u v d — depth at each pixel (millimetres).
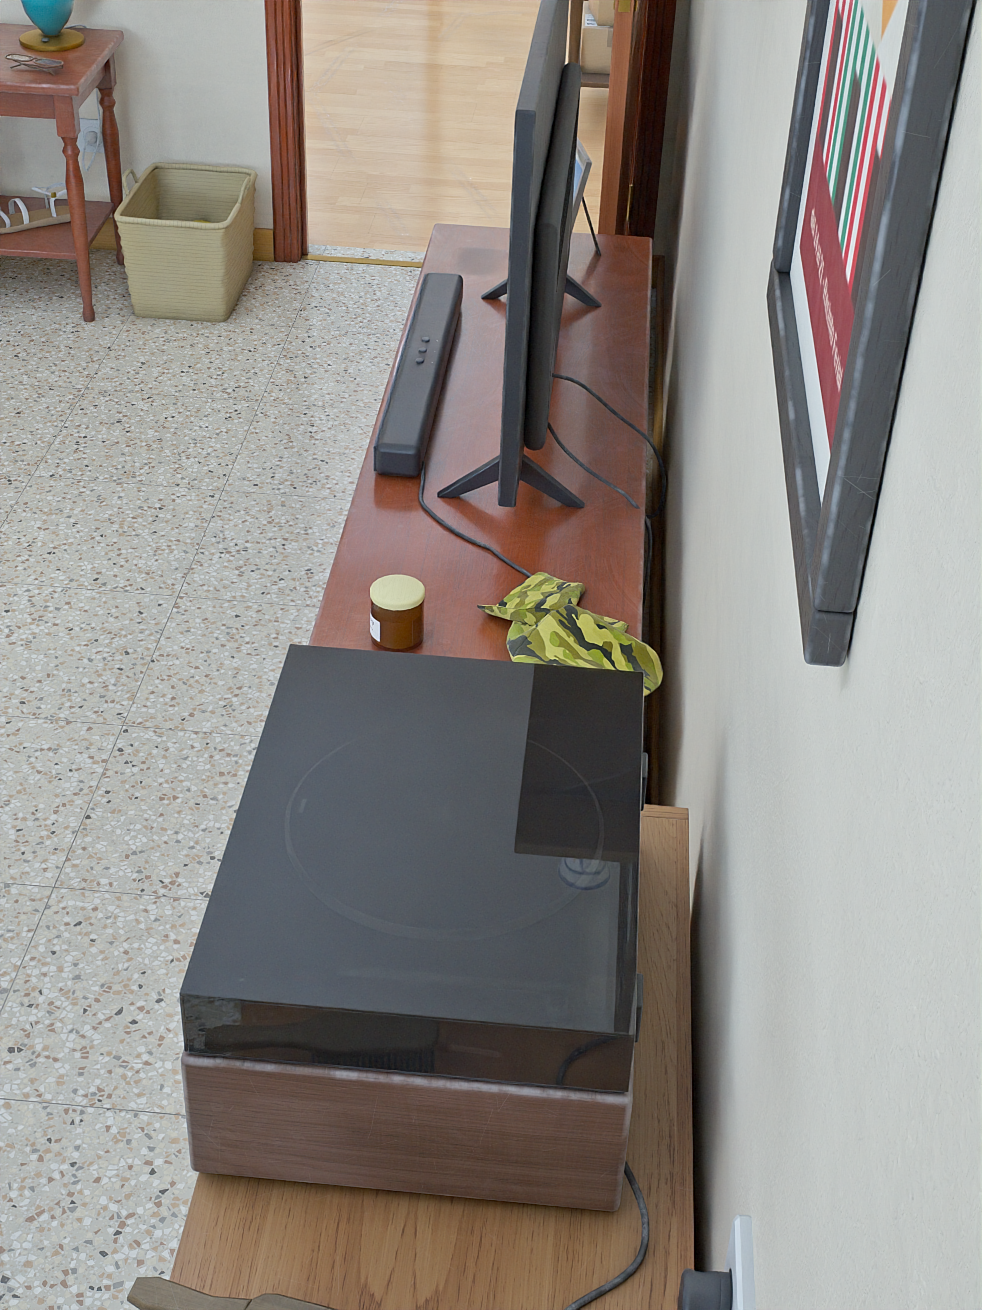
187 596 3271
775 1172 1054
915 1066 681
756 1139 1157
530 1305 1321
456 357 2962
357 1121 1337
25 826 2728
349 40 6185
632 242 3405
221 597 3272
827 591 896
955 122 753
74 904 2591
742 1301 1100
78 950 2514
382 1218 1379
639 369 2949
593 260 3325
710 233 2521
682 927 1657
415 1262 1347
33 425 3793
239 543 3430
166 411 3868
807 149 1212
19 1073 2327
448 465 2656
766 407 1483
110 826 2735
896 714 778
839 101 1060
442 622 2310
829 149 1089
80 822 2740
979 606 633
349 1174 1375
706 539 2089
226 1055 1316
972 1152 582
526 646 2225
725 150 2330
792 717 1142
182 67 4307
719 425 2025
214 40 4262
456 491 2568
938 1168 629
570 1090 1304
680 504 2743
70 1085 2313
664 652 2873
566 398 2852
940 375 740
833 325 1002
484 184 5080
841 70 1062
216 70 4304
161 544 3416
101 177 4489
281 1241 1359
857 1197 781
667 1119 1469
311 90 5720
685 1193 1409
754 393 1607
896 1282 685
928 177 768
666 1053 1529
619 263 3318
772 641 1294
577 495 2596
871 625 863
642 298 3189
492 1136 1334
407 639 2242
